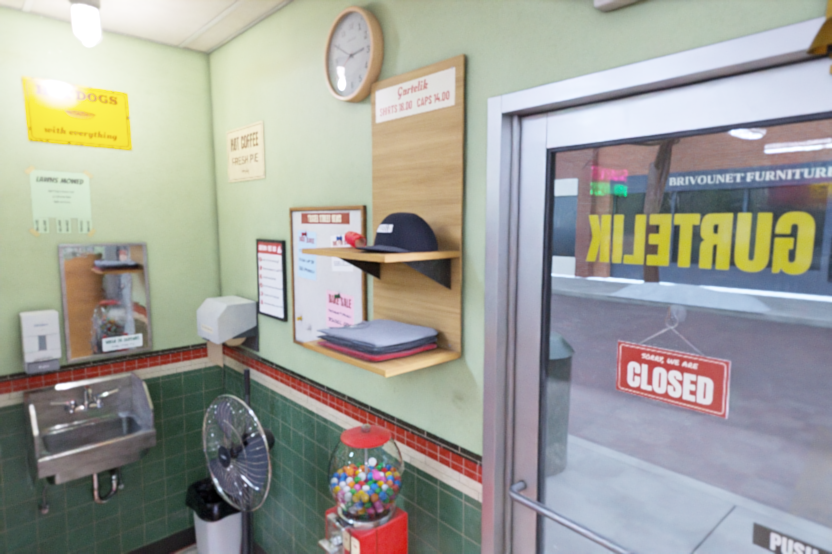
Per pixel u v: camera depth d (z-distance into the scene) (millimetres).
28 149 2290
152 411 2382
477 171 1419
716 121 1034
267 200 2384
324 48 1934
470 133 1427
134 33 2473
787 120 957
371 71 1679
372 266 1728
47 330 2300
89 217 2454
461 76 1413
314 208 2044
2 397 2304
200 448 2901
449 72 1444
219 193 2801
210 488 2849
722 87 1023
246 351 2688
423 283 1593
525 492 1461
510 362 1439
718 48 962
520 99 1291
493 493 1461
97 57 2429
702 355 1074
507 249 1407
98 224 2482
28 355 2265
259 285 2488
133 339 2617
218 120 2730
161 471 2774
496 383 1426
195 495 2700
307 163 2092
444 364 1576
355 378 1950
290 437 2386
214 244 2853
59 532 2495
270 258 2378
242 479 1875
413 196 1597
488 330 1427
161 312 2701
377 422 1861
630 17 1081
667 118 1101
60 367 2431
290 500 2430
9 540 2374
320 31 1945
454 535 1599
